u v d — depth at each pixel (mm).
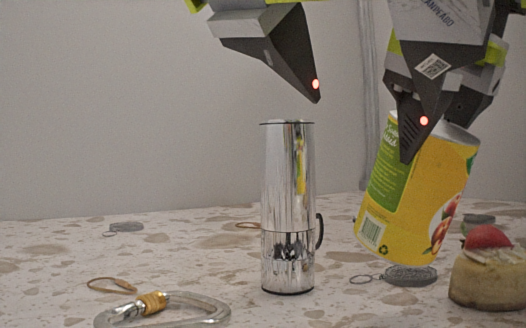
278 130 387
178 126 916
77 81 823
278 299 375
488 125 825
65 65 812
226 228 708
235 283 427
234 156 974
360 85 1155
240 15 217
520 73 743
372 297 359
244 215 827
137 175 874
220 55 964
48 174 794
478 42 136
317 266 472
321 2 1101
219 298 384
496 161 806
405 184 277
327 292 384
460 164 262
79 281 427
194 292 402
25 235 637
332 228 673
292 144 384
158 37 899
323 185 1087
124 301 375
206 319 310
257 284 421
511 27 754
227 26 223
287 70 232
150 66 891
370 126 1138
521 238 484
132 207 867
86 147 829
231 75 975
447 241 524
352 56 1145
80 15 826
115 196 852
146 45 887
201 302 352
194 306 365
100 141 842
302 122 386
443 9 137
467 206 766
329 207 881
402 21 153
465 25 135
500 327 257
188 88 928
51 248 563
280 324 319
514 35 749
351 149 1133
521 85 743
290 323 319
